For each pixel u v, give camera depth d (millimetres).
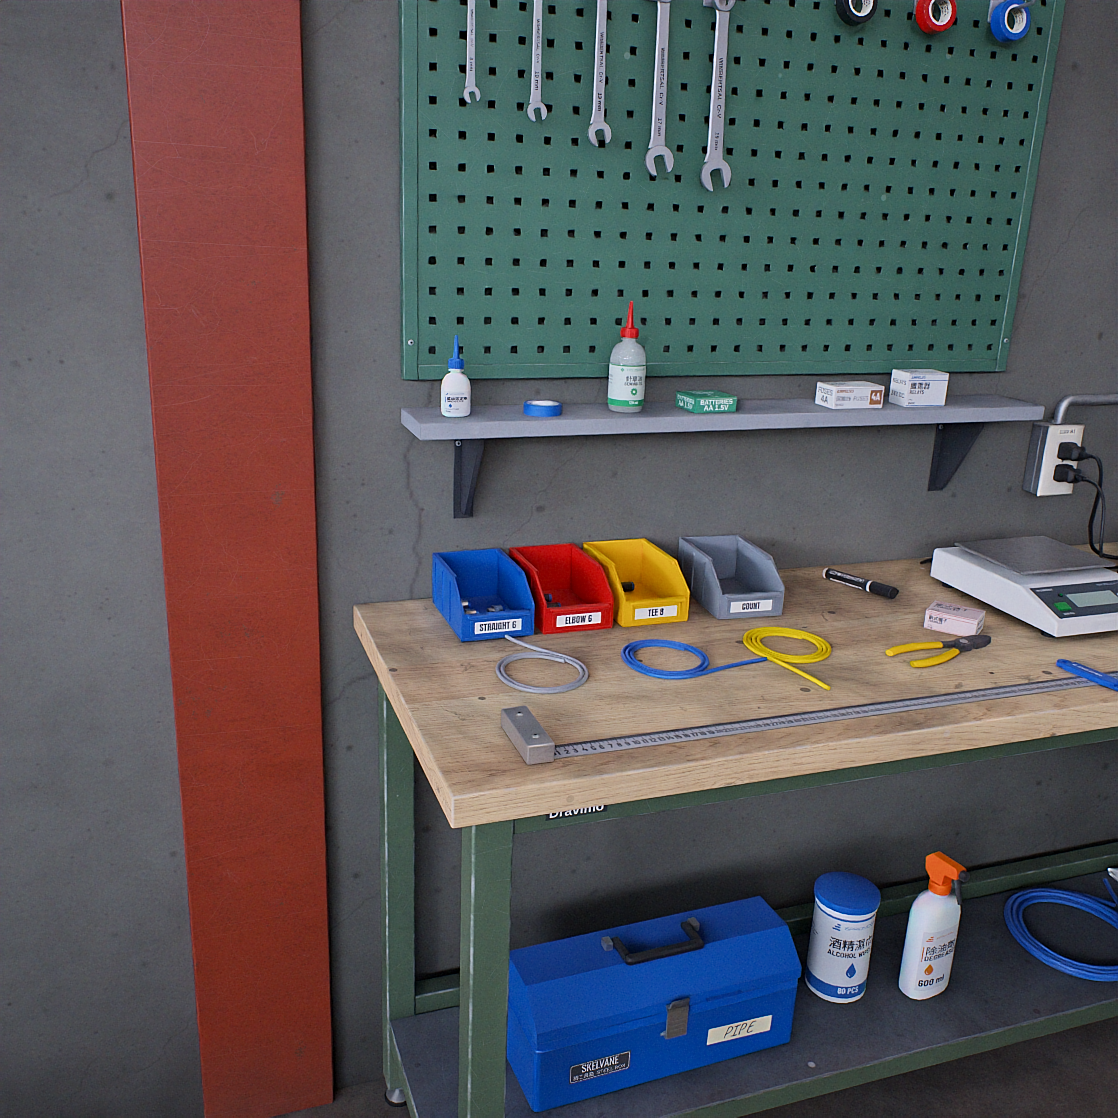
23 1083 1621
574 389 1583
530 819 1146
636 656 1421
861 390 1632
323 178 1384
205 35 1266
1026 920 2037
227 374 1387
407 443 1524
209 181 1314
